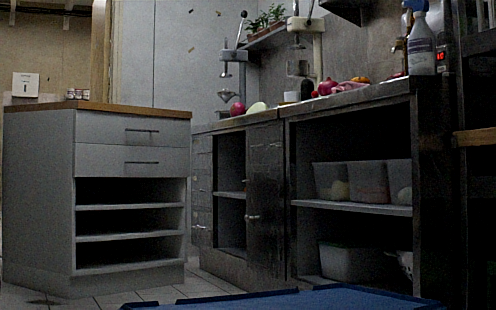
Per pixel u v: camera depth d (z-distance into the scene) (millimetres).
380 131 2910
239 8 5057
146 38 4774
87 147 3090
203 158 3925
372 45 3451
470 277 1805
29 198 3204
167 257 3555
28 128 3289
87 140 3097
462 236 1845
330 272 2536
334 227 2750
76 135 3051
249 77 4975
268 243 2894
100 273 3055
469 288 1797
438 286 1821
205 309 1391
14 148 3343
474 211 1851
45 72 7447
